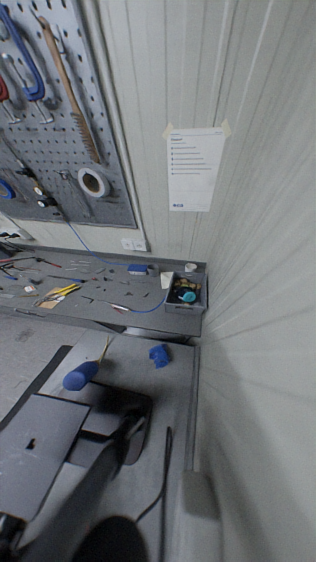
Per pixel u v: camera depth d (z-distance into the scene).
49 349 1.264
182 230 0.754
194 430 0.375
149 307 0.706
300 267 0.141
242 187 0.442
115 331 1.185
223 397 0.252
